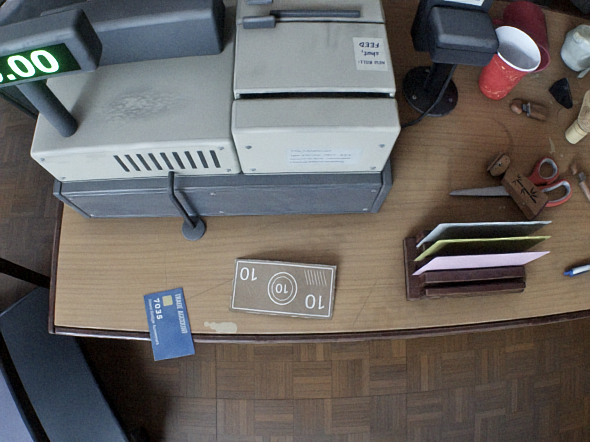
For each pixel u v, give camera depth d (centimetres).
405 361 142.9
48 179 165.2
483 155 61.5
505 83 58.5
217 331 55.9
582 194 59.4
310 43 41.6
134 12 39.2
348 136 41.1
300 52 41.3
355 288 56.9
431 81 60.7
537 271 56.5
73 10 28.1
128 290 57.6
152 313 56.6
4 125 173.9
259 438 137.2
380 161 46.4
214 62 44.8
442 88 58.2
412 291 55.4
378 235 58.7
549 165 60.9
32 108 141.6
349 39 41.6
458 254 53.5
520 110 62.3
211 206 56.1
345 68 40.6
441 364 142.0
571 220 58.4
